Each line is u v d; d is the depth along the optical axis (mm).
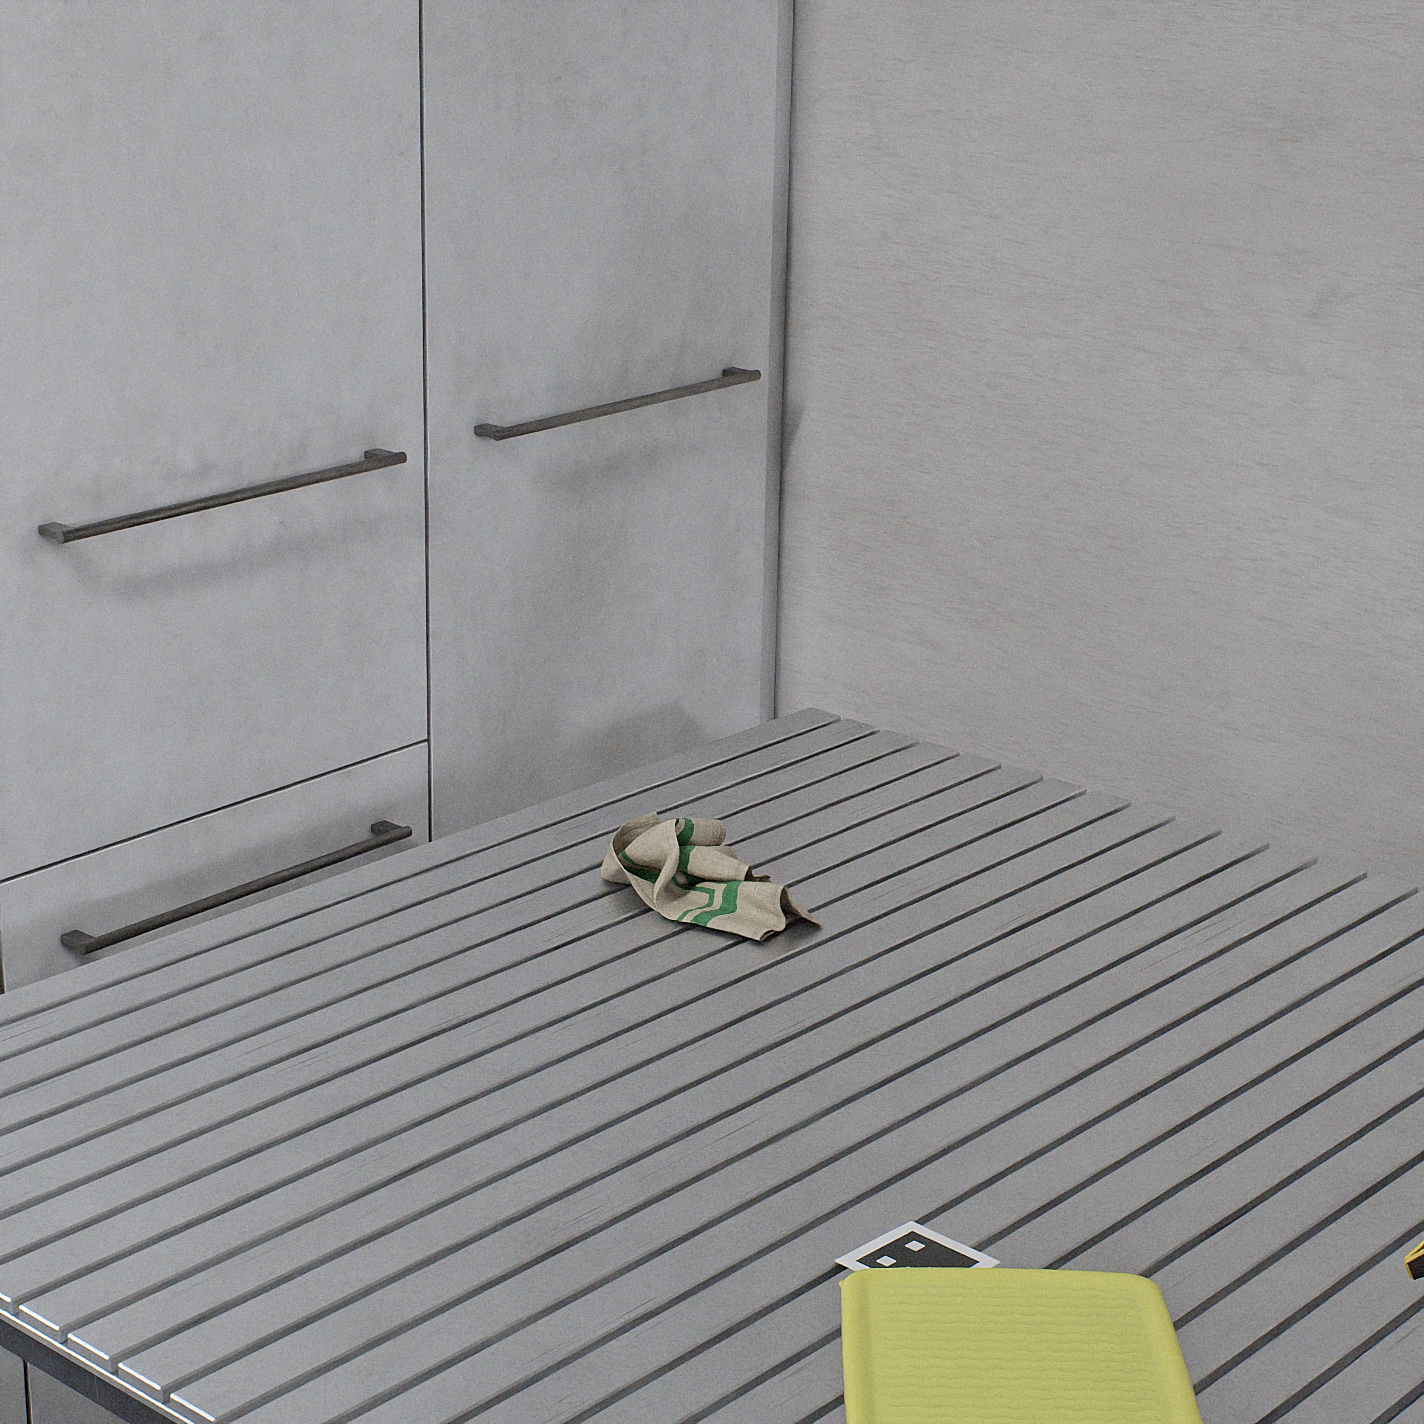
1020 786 2861
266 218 2732
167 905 2828
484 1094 2204
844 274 3322
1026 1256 1977
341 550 2901
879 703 3435
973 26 3132
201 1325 1872
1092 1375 1645
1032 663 3276
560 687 3201
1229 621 3095
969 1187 2070
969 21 3133
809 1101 2193
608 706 3271
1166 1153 2124
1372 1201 2060
